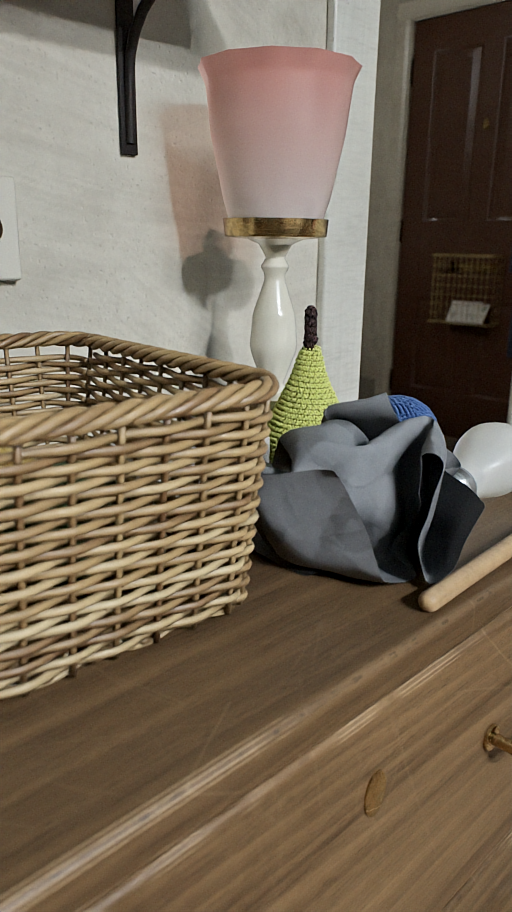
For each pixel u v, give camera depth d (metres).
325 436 0.436
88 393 0.517
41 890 0.227
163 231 0.738
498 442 0.547
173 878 0.274
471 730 0.446
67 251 0.668
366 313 4.057
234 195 0.647
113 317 0.717
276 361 0.702
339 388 0.974
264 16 0.772
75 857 0.237
